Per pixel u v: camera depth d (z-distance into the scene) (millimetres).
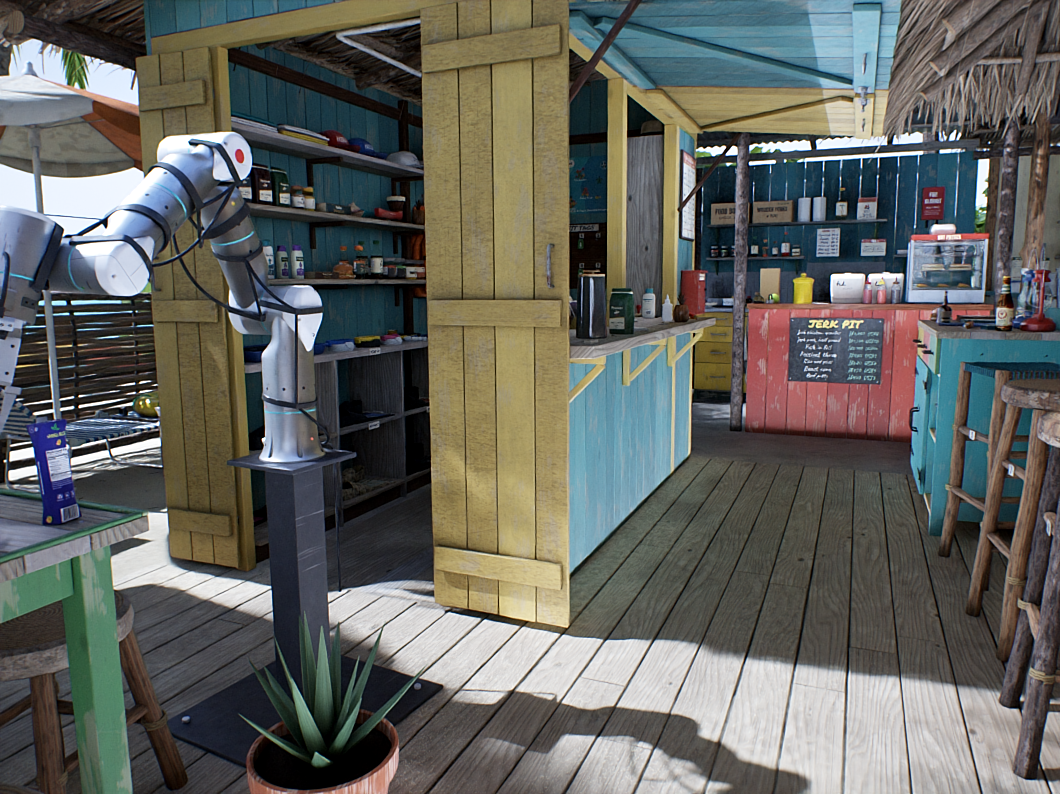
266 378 1866
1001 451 2428
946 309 3793
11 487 4278
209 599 2765
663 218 4284
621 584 2870
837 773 1743
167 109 2824
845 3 2034
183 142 1618
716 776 1738
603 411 3202
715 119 3811
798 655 2310
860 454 5010
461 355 2473
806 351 5542
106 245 1352
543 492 2412
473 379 2465
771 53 2570
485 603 2553
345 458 1948
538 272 2326
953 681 2138
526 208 2315
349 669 2218
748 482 4329
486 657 2311
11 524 1201
